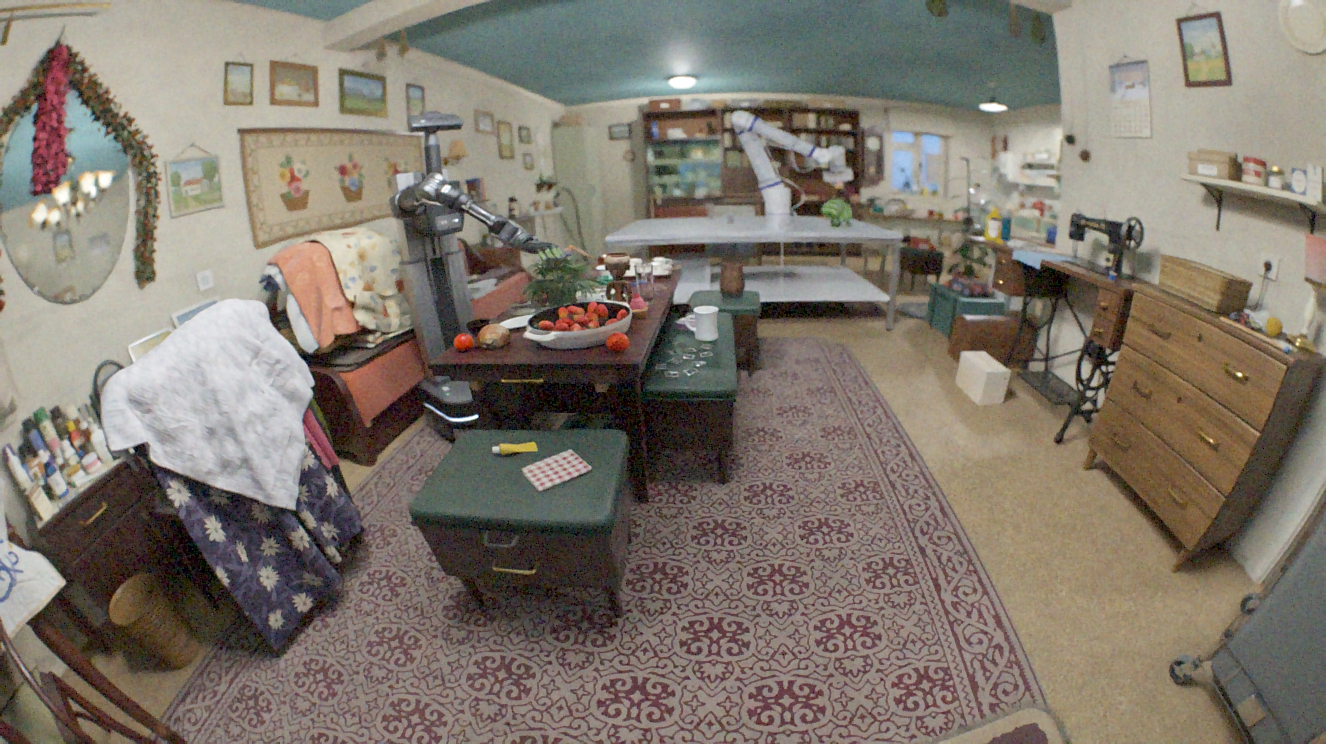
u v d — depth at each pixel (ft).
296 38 4.436
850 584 3.341
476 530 2.631
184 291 3.588
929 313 9.312
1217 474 1.949
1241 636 0.860
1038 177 13.141
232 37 3.182
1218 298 2.155
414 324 5.587
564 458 3.150
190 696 1.403
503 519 2.608
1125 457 3.326
